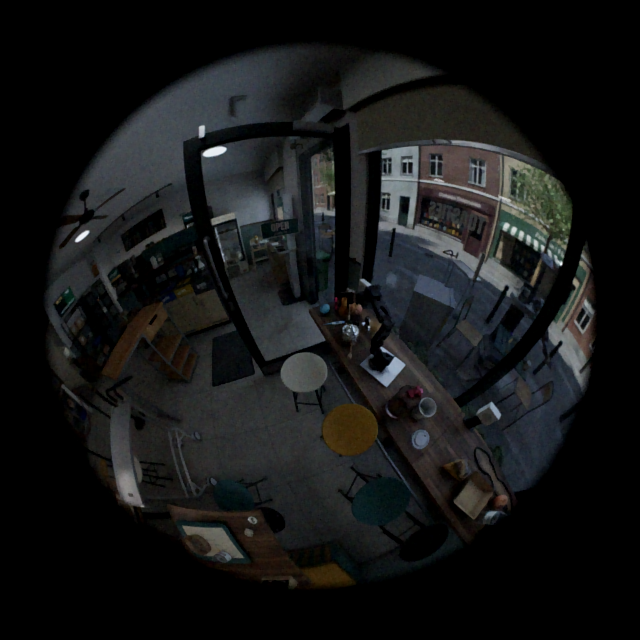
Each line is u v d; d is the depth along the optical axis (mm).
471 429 353
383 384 607
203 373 1632
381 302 589
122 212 868
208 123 399
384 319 561
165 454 704
